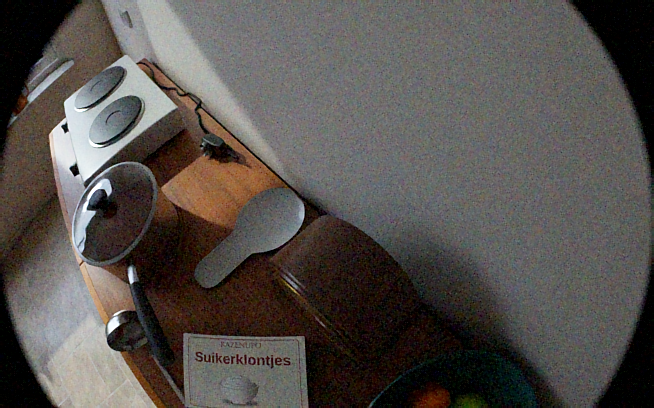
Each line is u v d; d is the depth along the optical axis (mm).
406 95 212
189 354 339
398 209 335
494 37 124
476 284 306
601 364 181
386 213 362
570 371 235
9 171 981
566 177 143
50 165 1282
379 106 244
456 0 123
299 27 237
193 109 615
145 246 370
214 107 587
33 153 1108
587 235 149
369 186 350
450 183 242
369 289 243
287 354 349
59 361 953
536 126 142
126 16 630
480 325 356
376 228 410
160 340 278
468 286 322
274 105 385
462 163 216
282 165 517
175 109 517
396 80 208
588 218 142
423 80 189
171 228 432
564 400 274
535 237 196
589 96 98
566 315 206
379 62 207
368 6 171
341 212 464
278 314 425
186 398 310
